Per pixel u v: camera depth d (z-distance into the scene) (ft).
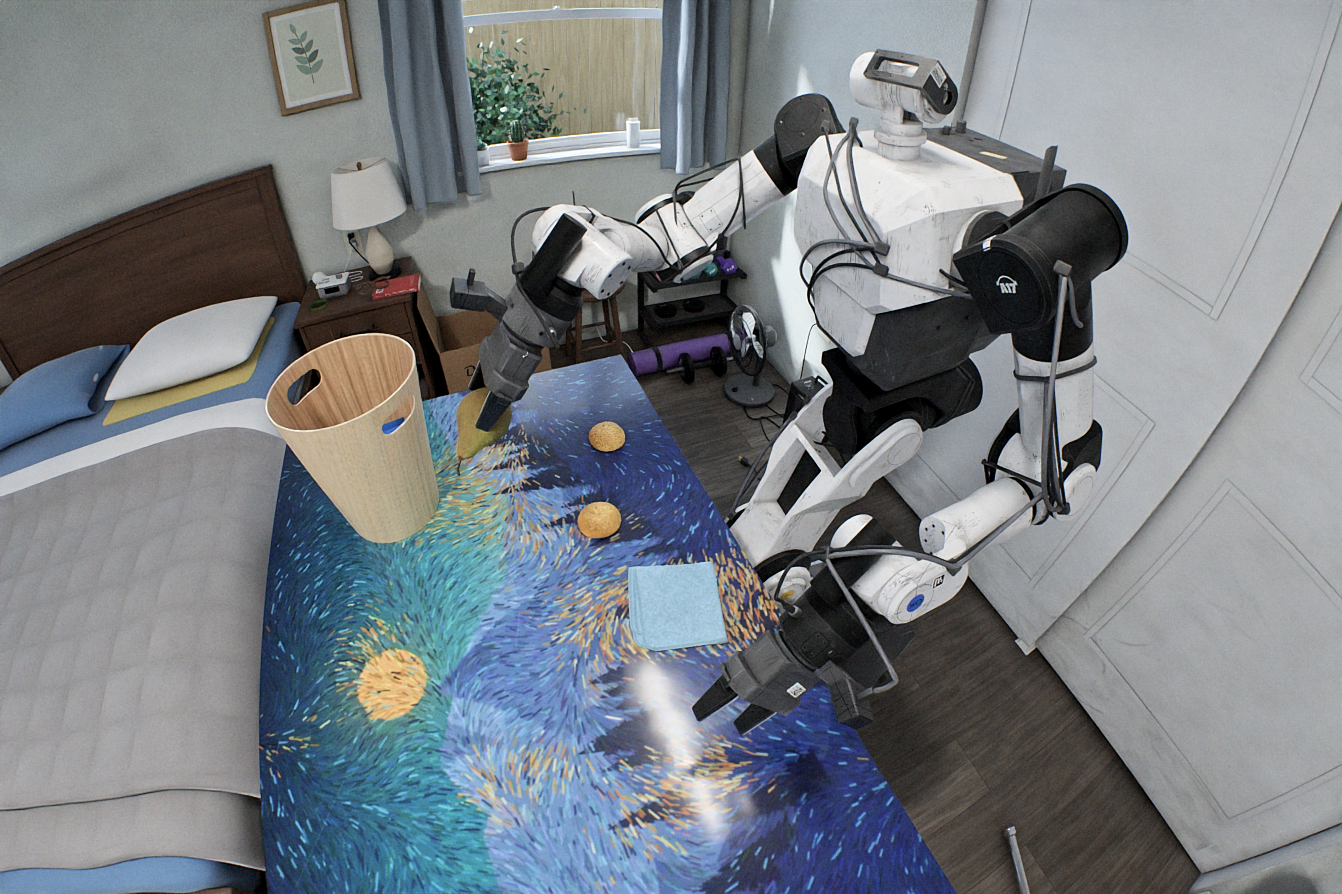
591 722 2.254
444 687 2.316
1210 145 2.264
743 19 6.296
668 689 2.392
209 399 4.587
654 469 3.452
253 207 5.237
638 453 3.555
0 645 2.091
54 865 1.358
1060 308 1.294
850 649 1.737
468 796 1.954
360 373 2.879
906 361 2.131
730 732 2.243
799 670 1.776
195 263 5.240
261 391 4.676
